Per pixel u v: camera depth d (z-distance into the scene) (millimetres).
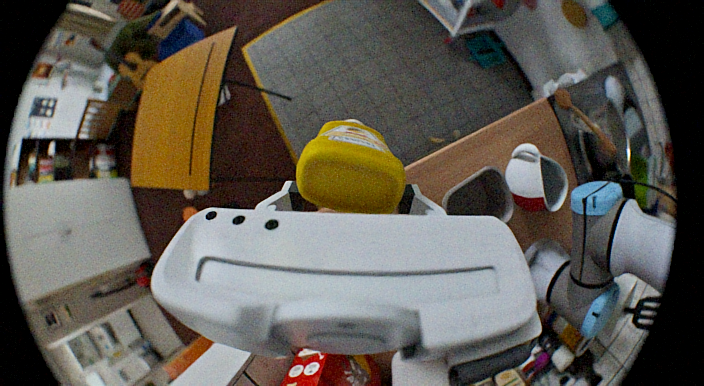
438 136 1105
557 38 415
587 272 112
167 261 75
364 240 97
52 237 446
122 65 857
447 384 212
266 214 112
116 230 1277
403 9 1031
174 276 70
